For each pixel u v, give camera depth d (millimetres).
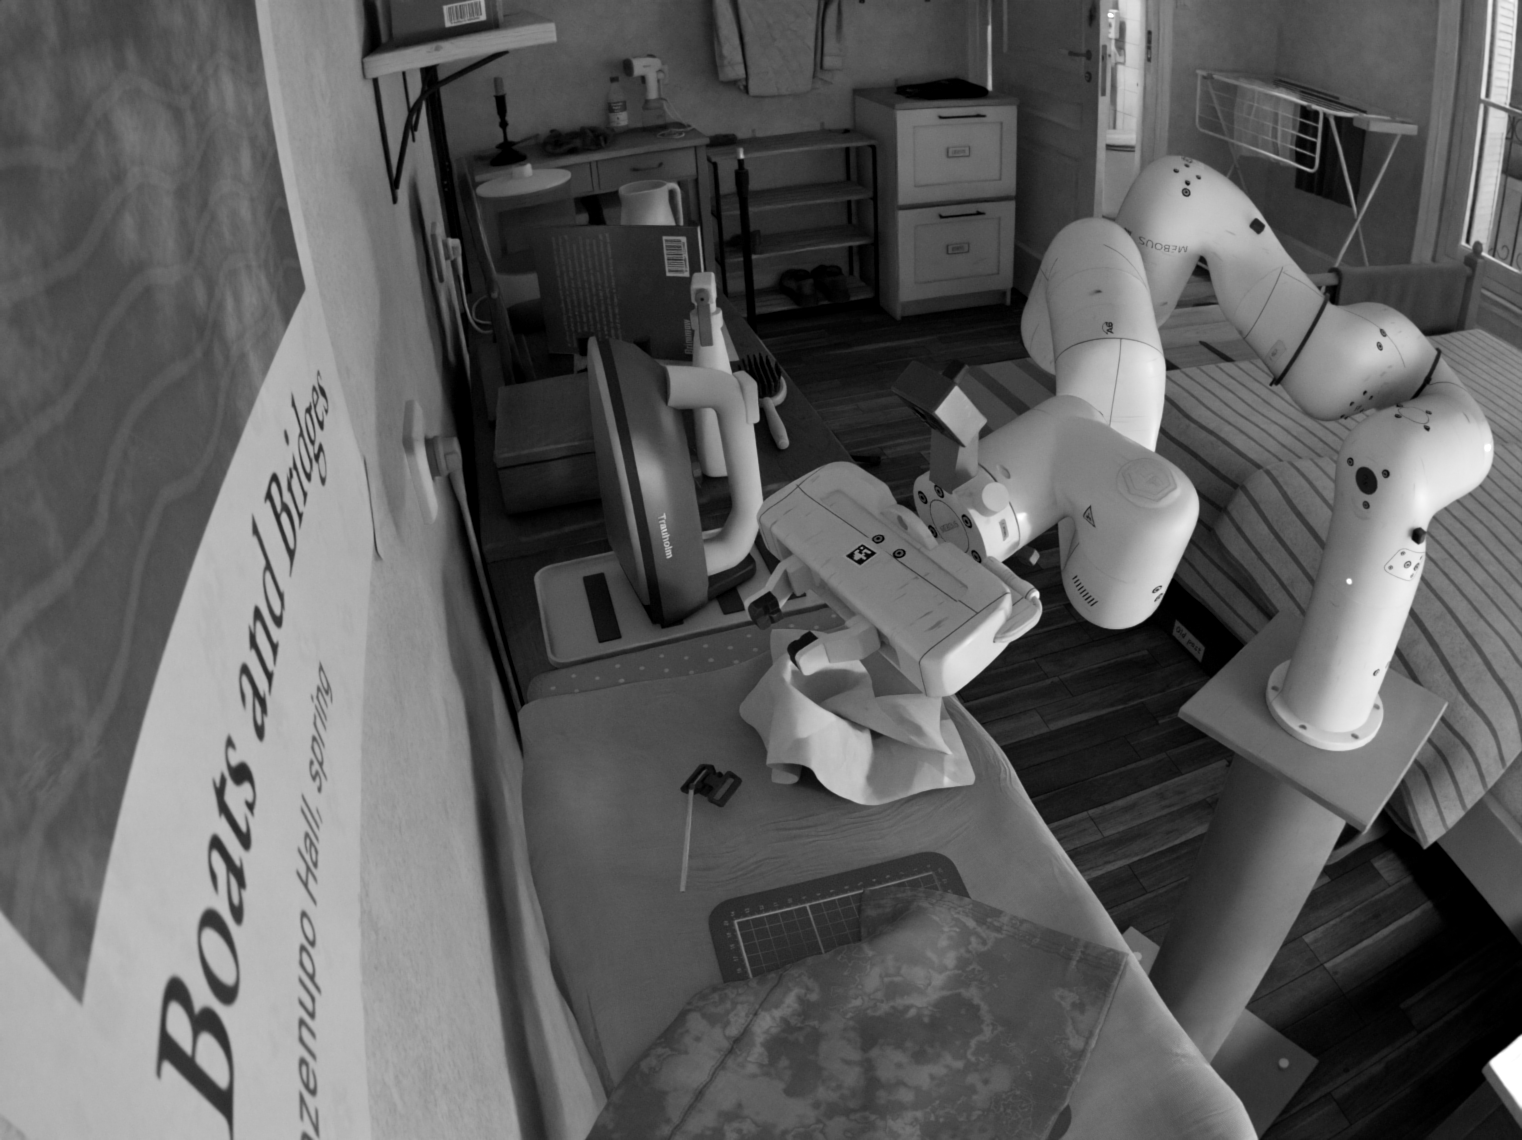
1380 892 1557
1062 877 662
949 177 3507
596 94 3369
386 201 901
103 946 151
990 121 3414
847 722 740
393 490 687
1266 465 1731
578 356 1474
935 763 749
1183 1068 528
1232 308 788
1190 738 1936
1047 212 3615
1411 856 1608
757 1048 560
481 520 1110
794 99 3594
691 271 1341
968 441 590
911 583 594
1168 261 801
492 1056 515
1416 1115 1179
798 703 717
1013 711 2044
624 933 646
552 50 3224
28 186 165
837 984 592
